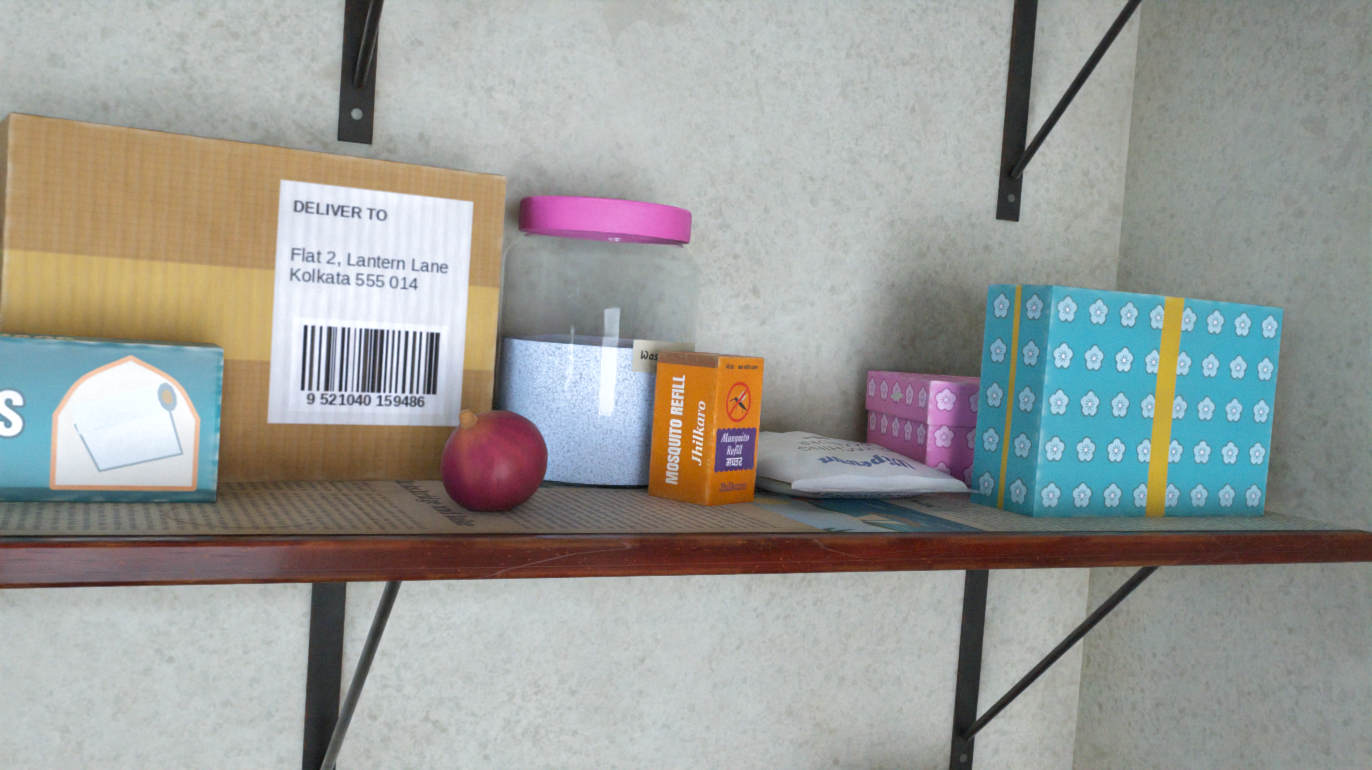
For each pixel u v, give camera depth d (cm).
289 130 82.3
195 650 82.4
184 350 61.4
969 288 104.8
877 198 100.6
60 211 64.1
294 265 70.5
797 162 97.4
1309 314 93.4
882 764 105.1
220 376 62.2
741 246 96.1
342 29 83.1
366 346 72.9
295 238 70.4
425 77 85.5
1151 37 108.5
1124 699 108.2
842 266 99.8
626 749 95.5
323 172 70.8
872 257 100.8
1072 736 113.2
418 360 74.6
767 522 69.0
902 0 100.1
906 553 68.1
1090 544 73.2
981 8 103.1
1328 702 90.6
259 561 54.5
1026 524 75.3
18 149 62.9
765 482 78.9
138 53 78.3
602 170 91.1
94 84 77.5
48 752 79.4
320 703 85.7
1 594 77.6
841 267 99.8
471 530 60.2
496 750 91.3
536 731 92.5
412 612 88.1
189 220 67.4
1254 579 96.8
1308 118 94.1
